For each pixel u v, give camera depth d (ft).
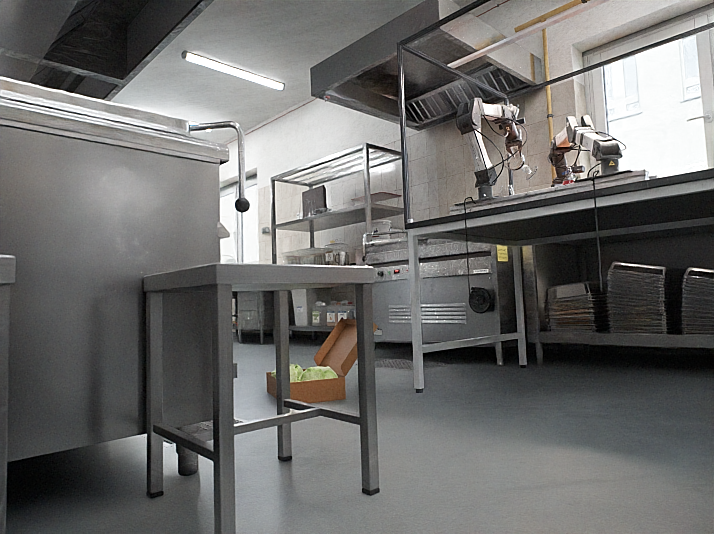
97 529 3.292
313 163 16.879
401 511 3.404
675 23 11.921
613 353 11.834
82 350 3.669
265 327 18.479
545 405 6.516
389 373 9.879
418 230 7.779
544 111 13.567
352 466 4.372
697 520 3.116
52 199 3.614
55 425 3.514
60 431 3.532
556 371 9.371
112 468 4.553
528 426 5.500
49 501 3.811
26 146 3.529
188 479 4.189
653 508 3.310
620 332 9.325
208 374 4.326
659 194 5.376
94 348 3.725
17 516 3.550
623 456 4.381
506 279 10.527
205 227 4.417
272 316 18.727
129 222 3.972
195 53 17.249
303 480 4.069
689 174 5.153
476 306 10.455
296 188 21.760
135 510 3.582
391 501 3.580
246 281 3.136
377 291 12.857
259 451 4.920
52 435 3.497
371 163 17.127
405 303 12.153
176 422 4.102
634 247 11.492
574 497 3.535
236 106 21.954
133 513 3.530
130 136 4.019
